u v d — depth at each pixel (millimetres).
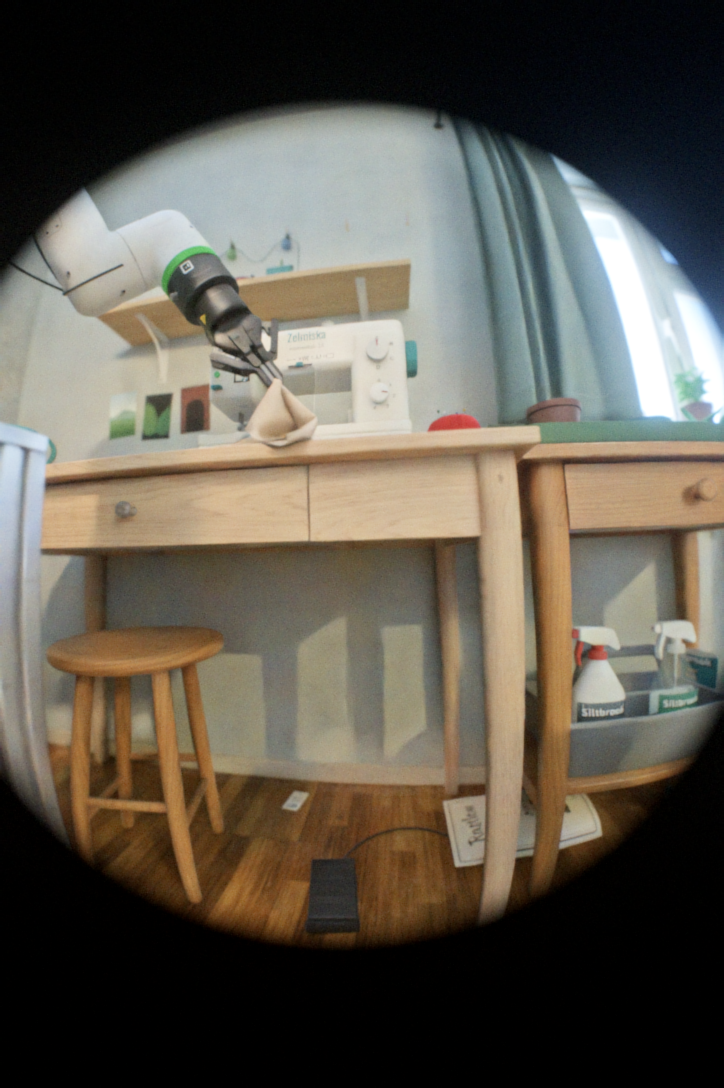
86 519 527
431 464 468
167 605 1043
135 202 1224
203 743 712
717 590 843
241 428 733
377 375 643
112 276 487
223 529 496
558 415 575
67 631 1083
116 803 537
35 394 1189
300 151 1142
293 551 965
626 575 885
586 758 556
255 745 972
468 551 946
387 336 648
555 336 818
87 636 663
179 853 523
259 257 1112
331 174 1113
